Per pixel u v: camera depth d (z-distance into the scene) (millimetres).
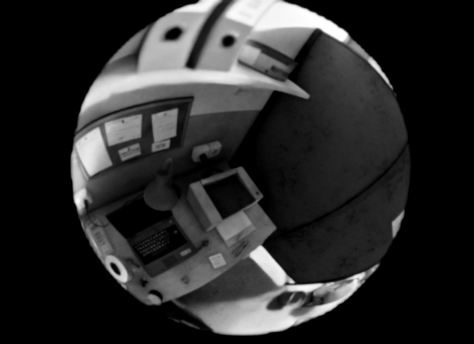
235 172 838
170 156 681
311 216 838
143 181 666
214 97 555
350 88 446
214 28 117
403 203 278
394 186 365
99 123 243
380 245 410
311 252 897
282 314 903
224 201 715
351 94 456
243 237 787
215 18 105
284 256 1141
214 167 1037
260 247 1534
